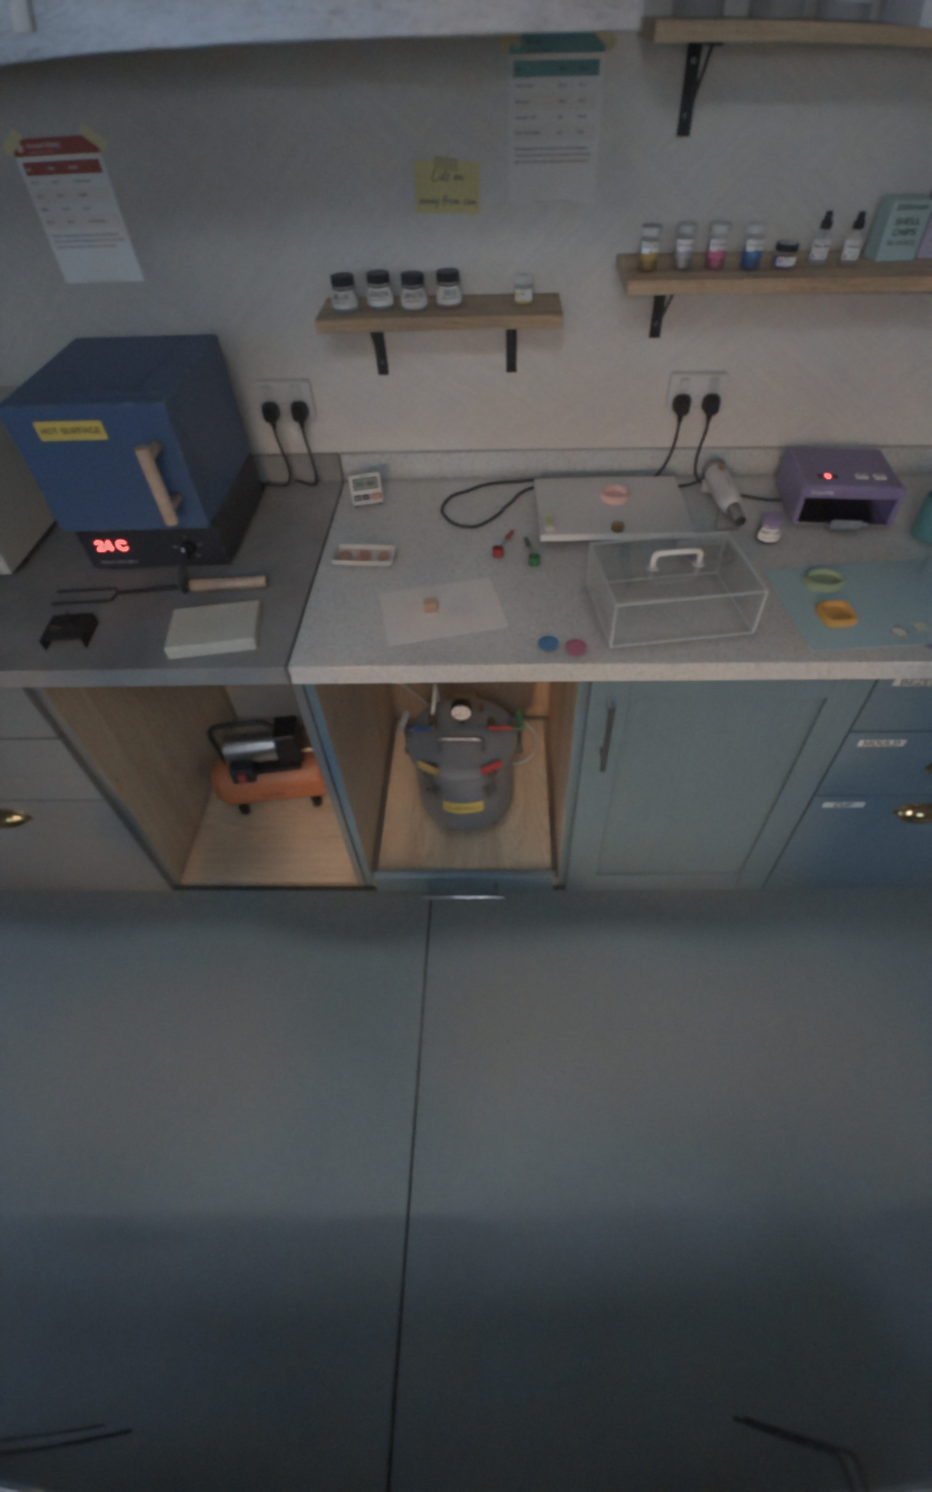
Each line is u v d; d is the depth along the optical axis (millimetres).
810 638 1151
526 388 1405
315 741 1342
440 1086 1537
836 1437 1148
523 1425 1170
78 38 700
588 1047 1586
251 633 1152
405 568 1310
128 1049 1602
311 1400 1196
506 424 1462
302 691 1239
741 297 1276
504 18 693
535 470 1523
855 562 1296
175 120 1091
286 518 1442
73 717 1326
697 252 1220
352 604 1239
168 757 1706
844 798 1439
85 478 1144
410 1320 1266
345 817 1554
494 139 1108
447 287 1199
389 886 1724
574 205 1173
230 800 1827
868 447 1477
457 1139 1465
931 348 1338
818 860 1626
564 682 1499
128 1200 1401
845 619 1160
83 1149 1464
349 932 1790
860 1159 1422
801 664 1115
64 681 1156
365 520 1429
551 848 1788
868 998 1645
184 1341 1252
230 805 1923
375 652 1151
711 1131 1464
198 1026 1635
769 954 1725
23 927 1815
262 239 1213
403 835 1811
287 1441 1161
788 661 1116
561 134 1102
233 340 1339
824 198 1162
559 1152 1445
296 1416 1182
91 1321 1273
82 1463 1140
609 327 1317
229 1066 1573
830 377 1382
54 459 1119
